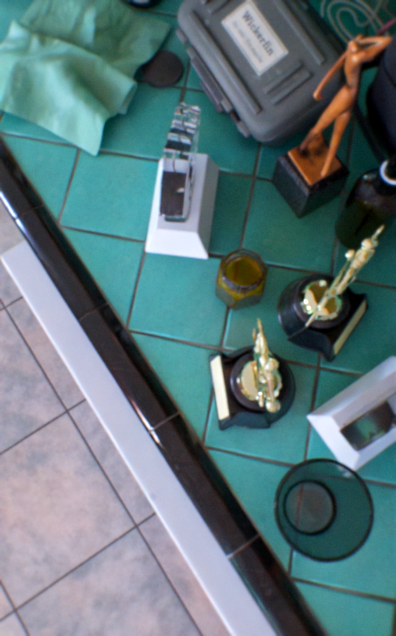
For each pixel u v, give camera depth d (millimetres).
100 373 721
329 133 747
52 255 695
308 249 701
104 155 739
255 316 678
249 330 673
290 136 715
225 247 703
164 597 1431
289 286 679
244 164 735
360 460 605
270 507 619
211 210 703
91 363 724
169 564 1452
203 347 669
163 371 661
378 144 742
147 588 1437
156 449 694
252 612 644
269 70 671
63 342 733
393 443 637
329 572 600
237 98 683
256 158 739
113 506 1491
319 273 694
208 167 688
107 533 1473
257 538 609
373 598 594
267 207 717
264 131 674
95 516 1485
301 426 642
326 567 602
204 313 679
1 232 1709
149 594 1433
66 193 726
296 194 680
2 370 1592
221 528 607
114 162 736
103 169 734
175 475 630
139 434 699
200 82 769
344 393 636
